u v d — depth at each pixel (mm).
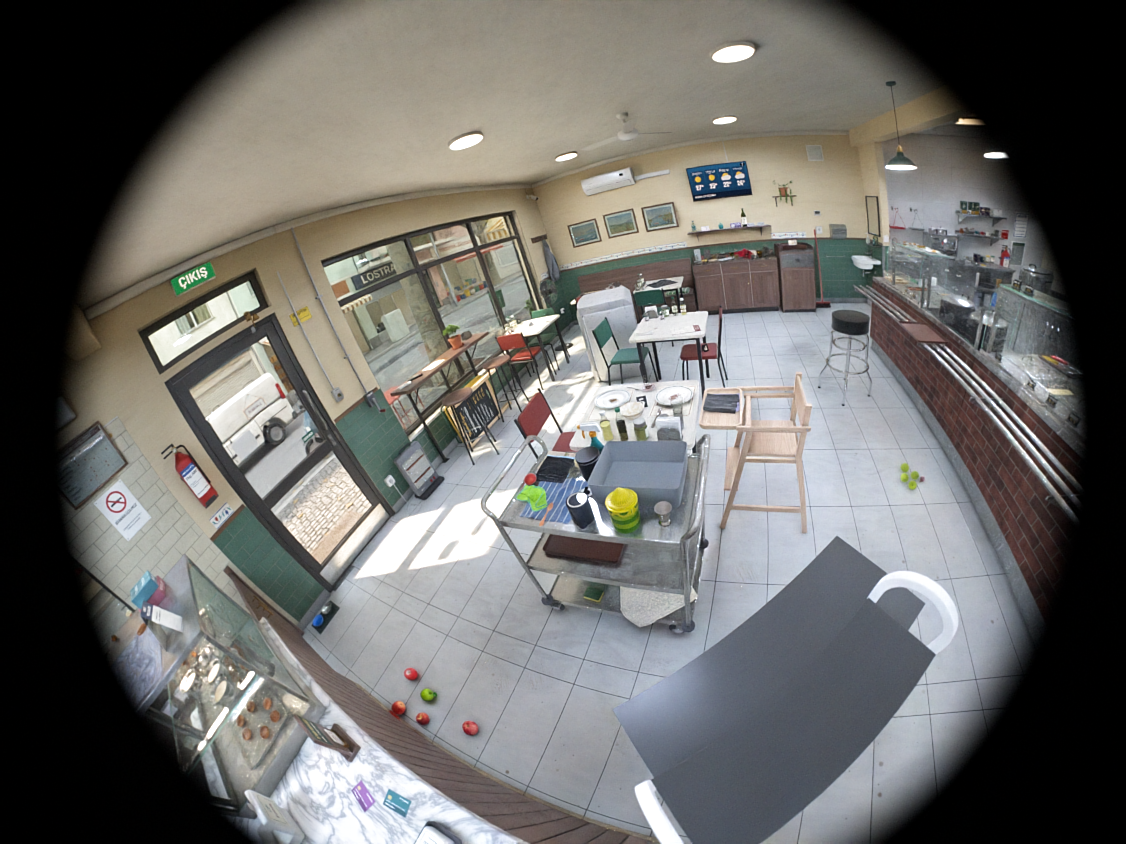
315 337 2361
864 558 810
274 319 2014
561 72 1353
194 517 1428
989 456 1122
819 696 345
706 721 634
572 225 5502
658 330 3111
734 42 1022
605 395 2294
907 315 2012
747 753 321
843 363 3085
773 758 299
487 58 1012
